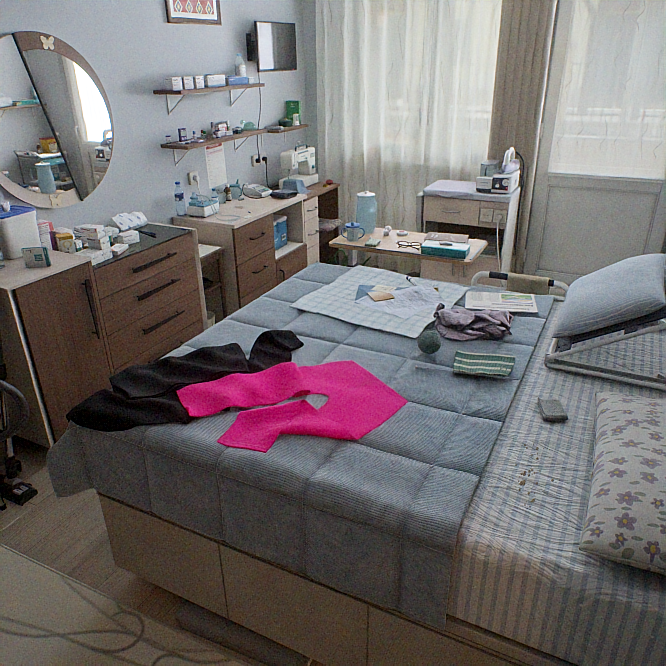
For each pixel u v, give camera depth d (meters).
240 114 4.263
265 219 3.892
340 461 1.555
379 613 1.521
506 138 4.136
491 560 1.292
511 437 1.665
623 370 1.951
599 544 1.192
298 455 1.574
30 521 2.428
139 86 3.372
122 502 1.884
